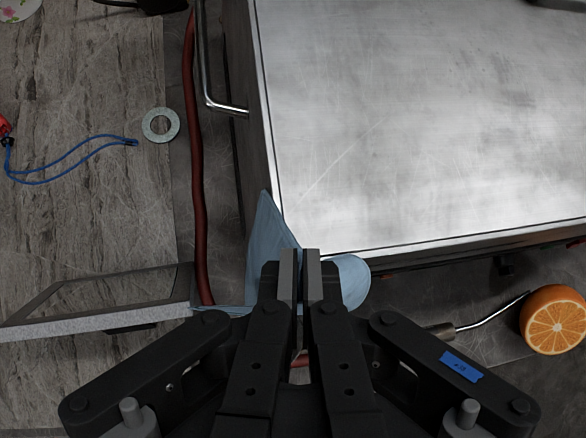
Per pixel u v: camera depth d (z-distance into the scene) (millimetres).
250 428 93
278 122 257
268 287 163
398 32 284
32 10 585
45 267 525
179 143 588
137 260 546
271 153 256
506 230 270
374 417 95
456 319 596
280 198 249
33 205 538
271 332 133
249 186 385
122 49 600
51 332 354
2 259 517
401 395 134
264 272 172
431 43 287
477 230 263
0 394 481
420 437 99
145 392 114
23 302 511
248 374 111
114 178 562
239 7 327
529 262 632
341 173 257
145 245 551
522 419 100
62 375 501
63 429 489
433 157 268
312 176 254
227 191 585
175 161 582
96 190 555
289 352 147
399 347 127
